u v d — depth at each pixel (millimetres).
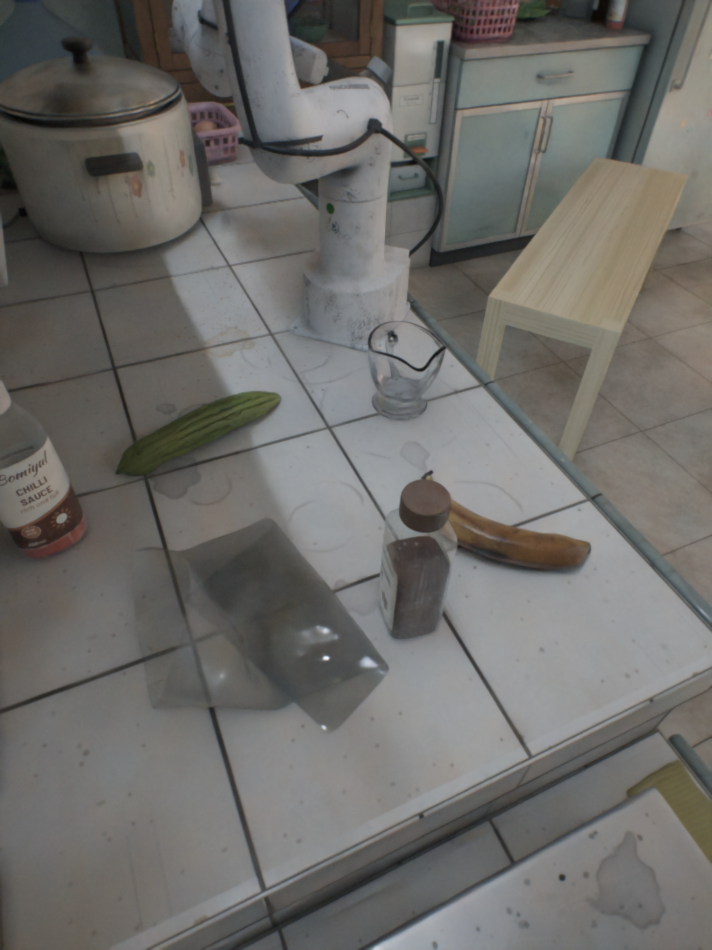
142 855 396
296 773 432
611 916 430
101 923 370
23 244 973
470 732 455
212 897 381
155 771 431
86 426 679
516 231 2654
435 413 708
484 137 2306
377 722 459
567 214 1991
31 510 507
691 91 2367
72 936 366
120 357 770
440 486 421
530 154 2436
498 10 2205
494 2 2217
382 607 502
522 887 441
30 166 851
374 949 415
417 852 543
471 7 2036
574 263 1758
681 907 435
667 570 560
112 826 407
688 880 447
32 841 400
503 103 2241
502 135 2331
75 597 527
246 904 379
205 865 393
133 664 485
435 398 729
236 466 641
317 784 428
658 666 495
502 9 2186
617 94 2411
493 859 538
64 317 830
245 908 383
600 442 1902
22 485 488
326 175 692
